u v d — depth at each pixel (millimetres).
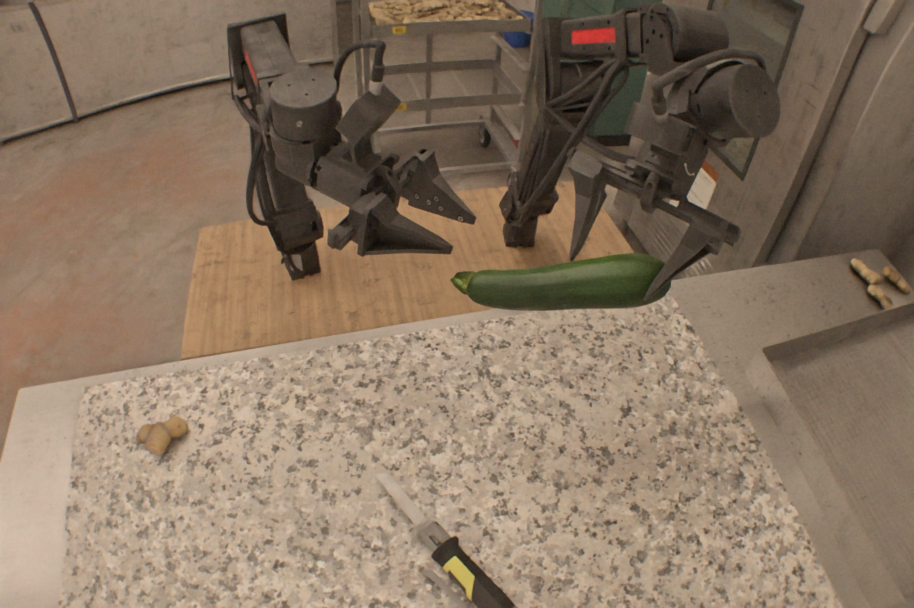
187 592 469
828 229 1183
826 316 784
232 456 584
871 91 854
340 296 866
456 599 483
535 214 888
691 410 653
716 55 311
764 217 1261
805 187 1141
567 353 709
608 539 539
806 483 578
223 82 3267
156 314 1834
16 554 459
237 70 665
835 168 1023
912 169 1081
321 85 443
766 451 612
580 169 445
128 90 3011
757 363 668
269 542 519
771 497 566
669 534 541
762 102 355
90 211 2273
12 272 1969
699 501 567
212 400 633
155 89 3091
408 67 2202
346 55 445
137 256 2047
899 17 752
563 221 1024
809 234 1176
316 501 556
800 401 665
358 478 578
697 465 599
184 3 2706
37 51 2531
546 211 904
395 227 463
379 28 1673
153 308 1853
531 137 767
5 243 2114
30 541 472
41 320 1781
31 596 431
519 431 627
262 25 622
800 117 1040
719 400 664
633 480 587
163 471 561
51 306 1835
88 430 584
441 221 1006
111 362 1672
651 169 420
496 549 530
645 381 682
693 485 581
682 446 617
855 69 877
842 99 940
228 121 2848
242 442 597
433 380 671
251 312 835
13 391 1541
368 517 548
